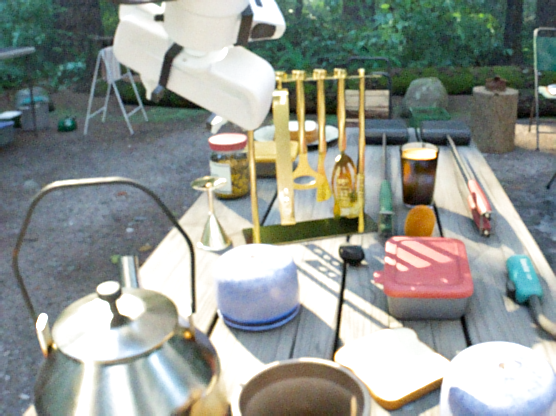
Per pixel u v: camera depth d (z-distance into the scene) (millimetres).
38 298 1815
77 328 399
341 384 443
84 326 401
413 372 561
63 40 7192
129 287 536
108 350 384
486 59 8337
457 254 757
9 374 1392
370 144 1499
